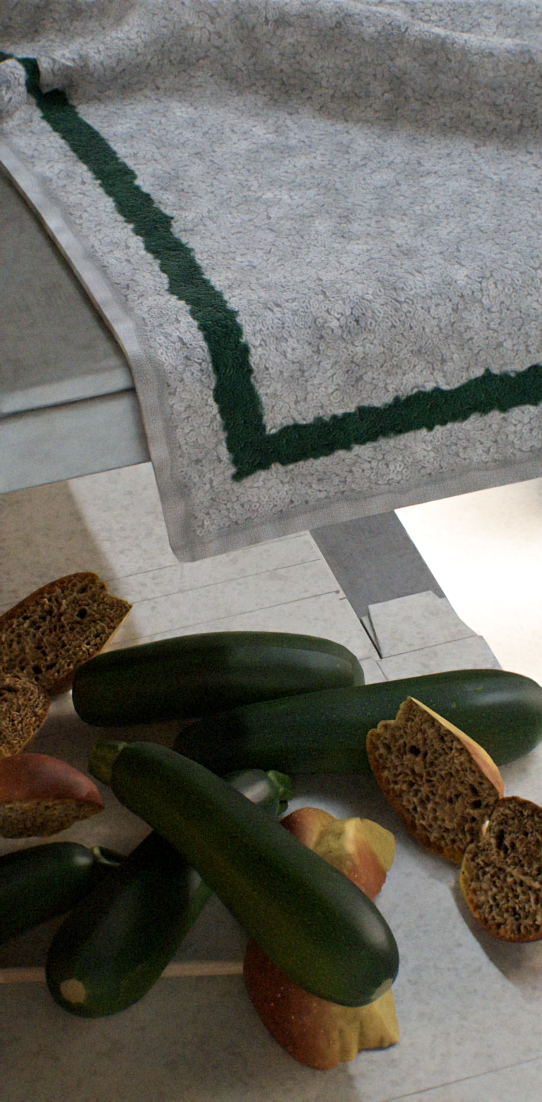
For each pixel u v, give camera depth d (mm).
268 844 1403
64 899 1480
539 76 1031
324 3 1056
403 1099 1395
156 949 1418
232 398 963
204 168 1037
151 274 985
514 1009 1437
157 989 1457
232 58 1070
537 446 993
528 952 1466
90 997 1396
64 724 1613
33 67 1068
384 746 1530
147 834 1544
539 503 2372
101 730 1608
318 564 1713
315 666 1576
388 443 984
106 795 1568
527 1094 1394
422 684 1551
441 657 1644
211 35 1066
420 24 1044
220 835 1416
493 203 1012
